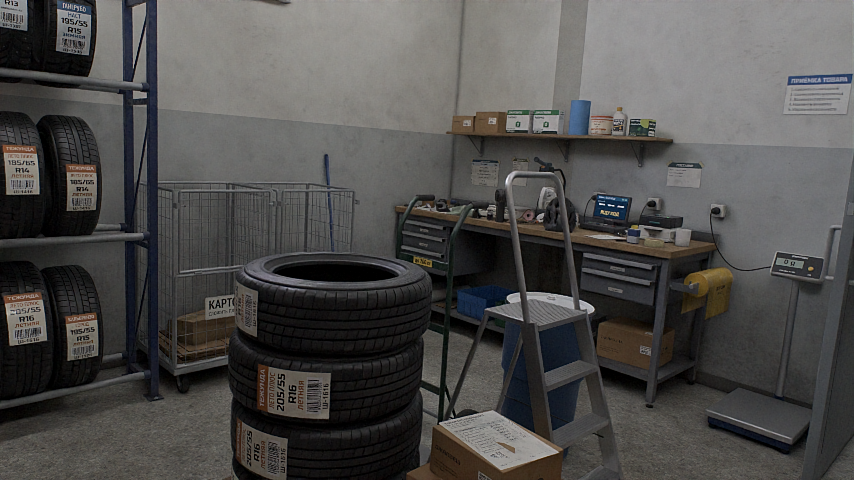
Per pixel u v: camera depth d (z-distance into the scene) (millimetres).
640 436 2975
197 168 3617
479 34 4878
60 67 2569
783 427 2951
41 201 2515
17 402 2644
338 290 1652
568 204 3794
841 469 2764
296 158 4086
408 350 1821
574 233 3683
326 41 4118
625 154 4022
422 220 4566
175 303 3002
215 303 3148
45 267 3130
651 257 3271
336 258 2149
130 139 3127
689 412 3301
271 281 1689
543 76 4456
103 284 3340
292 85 3984
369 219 4614
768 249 3425
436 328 2615
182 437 2689
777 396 3323
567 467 2632
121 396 3069
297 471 1693
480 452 1624
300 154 4103
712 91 3598
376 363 1711
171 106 3458
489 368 3792
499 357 4010
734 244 3556
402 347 1813
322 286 1656
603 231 3882
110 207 3308
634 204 3996
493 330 4618
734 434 3061
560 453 1665
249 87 3774
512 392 2652
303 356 1680
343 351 1661
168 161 3491
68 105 3096
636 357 3518
